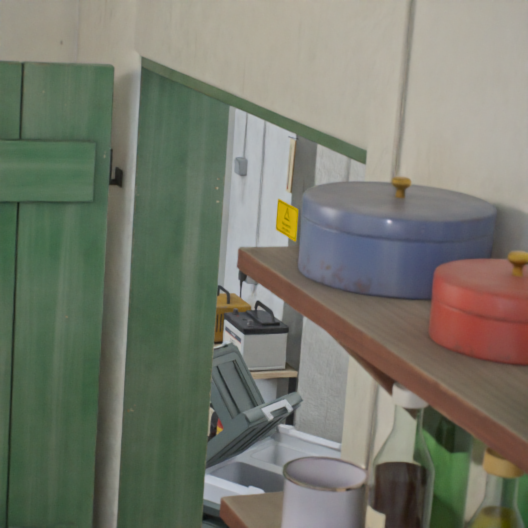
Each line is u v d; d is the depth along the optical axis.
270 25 2.154
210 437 5.766
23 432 2.832
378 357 1.289
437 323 1.291
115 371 2.930
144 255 2.882
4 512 2.858
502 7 1.566
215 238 2.927
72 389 2.844
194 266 2.925
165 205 2.874
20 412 2.821
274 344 5.530
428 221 1.417
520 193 1.539
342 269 1.444
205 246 2.924
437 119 1.699
